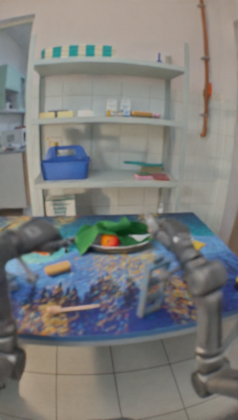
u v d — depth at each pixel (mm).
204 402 676
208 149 1542
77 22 1051
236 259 798
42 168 1159
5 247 350
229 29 1050
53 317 532
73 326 510
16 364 358
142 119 1080
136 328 513
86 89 1269
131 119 1073
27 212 2882
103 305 593
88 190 1543
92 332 496
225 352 717
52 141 1253
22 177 2552
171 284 682
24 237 431
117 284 684
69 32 1078
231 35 1060
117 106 1342
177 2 1025
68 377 870
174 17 1091
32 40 814
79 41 1119
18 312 528
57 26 1042
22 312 531
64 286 660
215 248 886
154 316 553
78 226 1060
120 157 1483
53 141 1252
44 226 505
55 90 1240
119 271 749
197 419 578
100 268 762
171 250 525
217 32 1152
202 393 357
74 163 1169
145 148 1481
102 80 1259
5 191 2582
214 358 394
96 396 770
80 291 644
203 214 1761
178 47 1204
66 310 550
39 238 467
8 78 2082
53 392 760
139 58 1221
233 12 905
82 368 939
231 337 689
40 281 670
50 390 769
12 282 628
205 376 380
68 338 482
